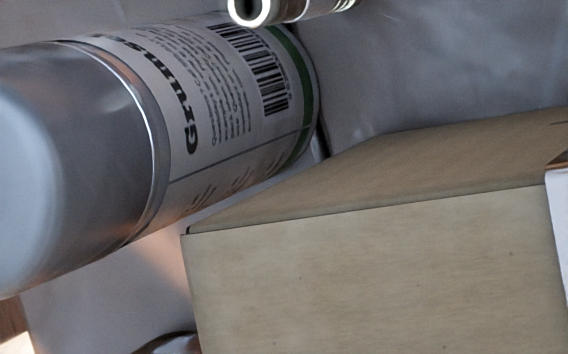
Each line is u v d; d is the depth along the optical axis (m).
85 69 0.330
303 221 0.308
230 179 0.390
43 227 0.304
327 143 0.442
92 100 0.323
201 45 0.386
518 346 0.297
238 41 0.405
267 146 0.406
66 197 0.305
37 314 0.484
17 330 0.570
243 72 0.394
